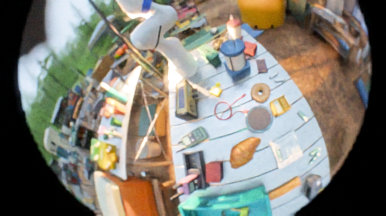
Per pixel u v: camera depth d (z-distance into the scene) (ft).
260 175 0.548
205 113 1.373
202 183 0.665
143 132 3.369
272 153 0.657
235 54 1.104
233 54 1.111
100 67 7.615
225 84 1.524
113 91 1.971
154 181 1.530
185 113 1.164
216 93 1.424
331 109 1.128
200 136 1.083
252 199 0.271
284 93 0.998
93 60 45.453
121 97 2.131
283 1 3.415
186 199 0.576
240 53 1.099
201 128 1.161
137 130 4.412
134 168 2.895
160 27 1.258
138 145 3.043
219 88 1.455
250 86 1.313
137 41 1.142
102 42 45.116
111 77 4.726
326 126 1.007
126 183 1.001
